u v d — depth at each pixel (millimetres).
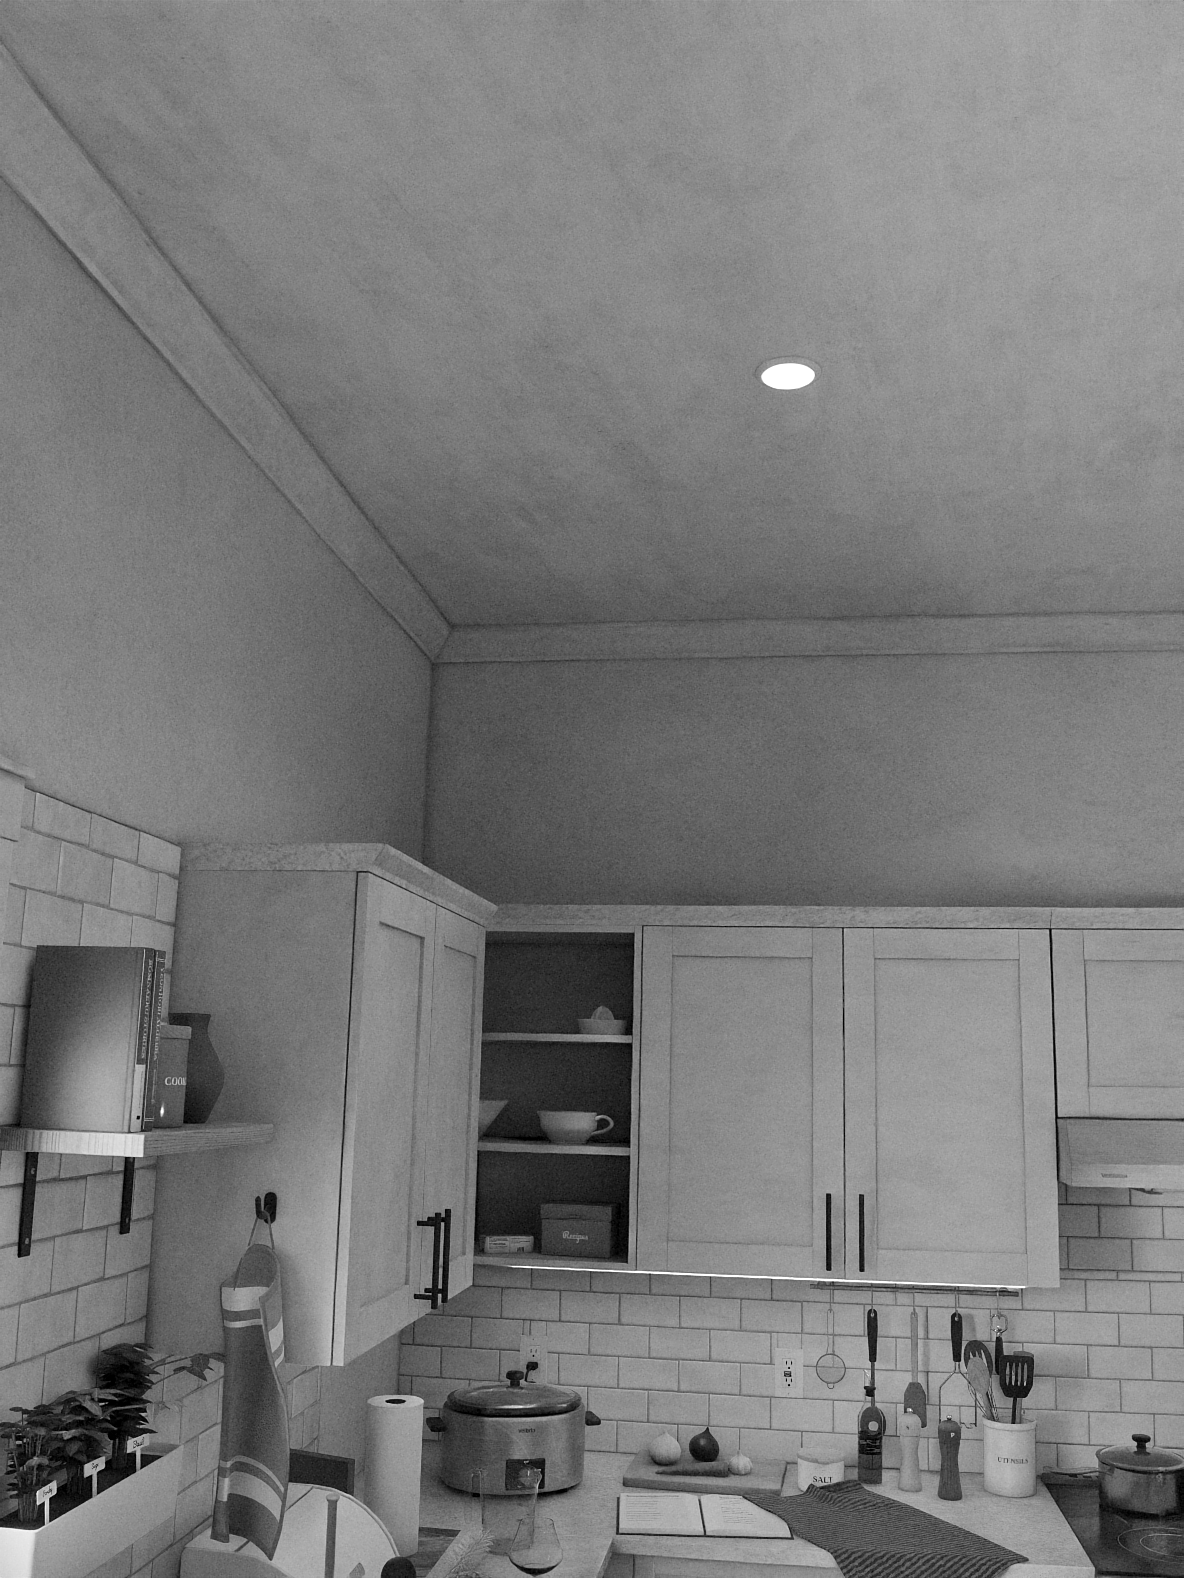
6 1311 1740
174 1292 2126
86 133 1790
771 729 3692
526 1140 3428
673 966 3284
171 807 2246
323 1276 2097
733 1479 3109
